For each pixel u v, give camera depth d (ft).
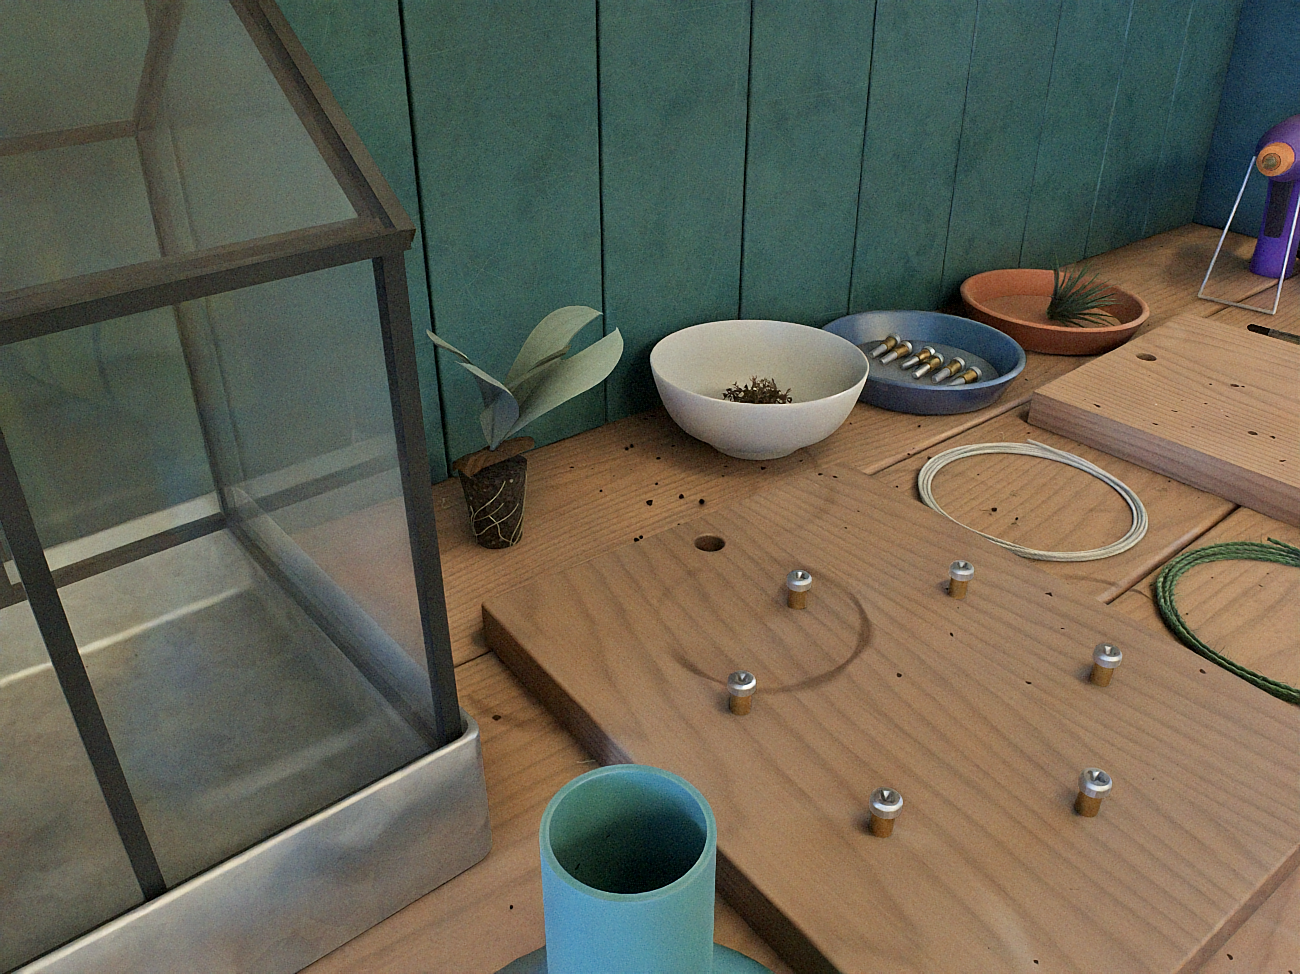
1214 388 1.794
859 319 2.091
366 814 0.851
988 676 1.122
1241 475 1.545
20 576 0.608
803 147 1.841
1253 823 0.933
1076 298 2.165
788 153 1.823
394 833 0.882
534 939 0.907
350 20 1.254
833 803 0.965
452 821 0.926
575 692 1.104
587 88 1.509
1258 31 2.678
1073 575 1.401
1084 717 1.063
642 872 0.646
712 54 1.629
